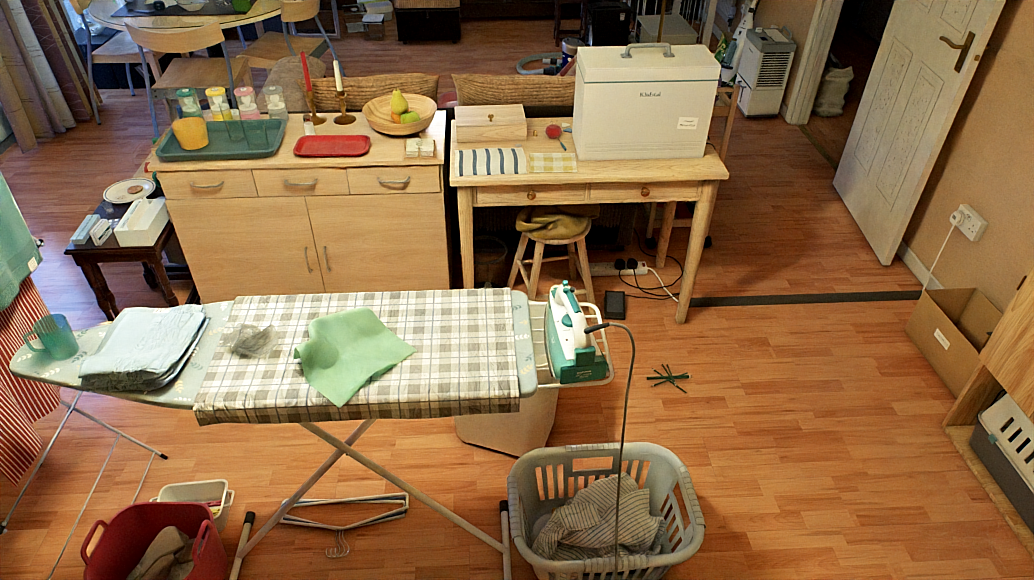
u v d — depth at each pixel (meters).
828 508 2.254
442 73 5.120
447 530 2.190
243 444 2.453
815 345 2.854
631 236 3.296
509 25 5.959
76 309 3.025
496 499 2.279
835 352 2.822
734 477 2.348
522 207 3.123
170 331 1.501
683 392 2.650
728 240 3.442
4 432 1.667
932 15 2.914
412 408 1.421
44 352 1.510
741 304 3.053
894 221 3.169
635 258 3.324
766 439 2.474
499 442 2.376
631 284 3.167
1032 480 2.141
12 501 2.271
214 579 1.985
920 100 2.981
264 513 2.237
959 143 2.915
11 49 3.927
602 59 2.385
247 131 2.621
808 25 4.189
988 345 2.246
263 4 3.954
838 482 2.333
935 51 2.883
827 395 2.639
